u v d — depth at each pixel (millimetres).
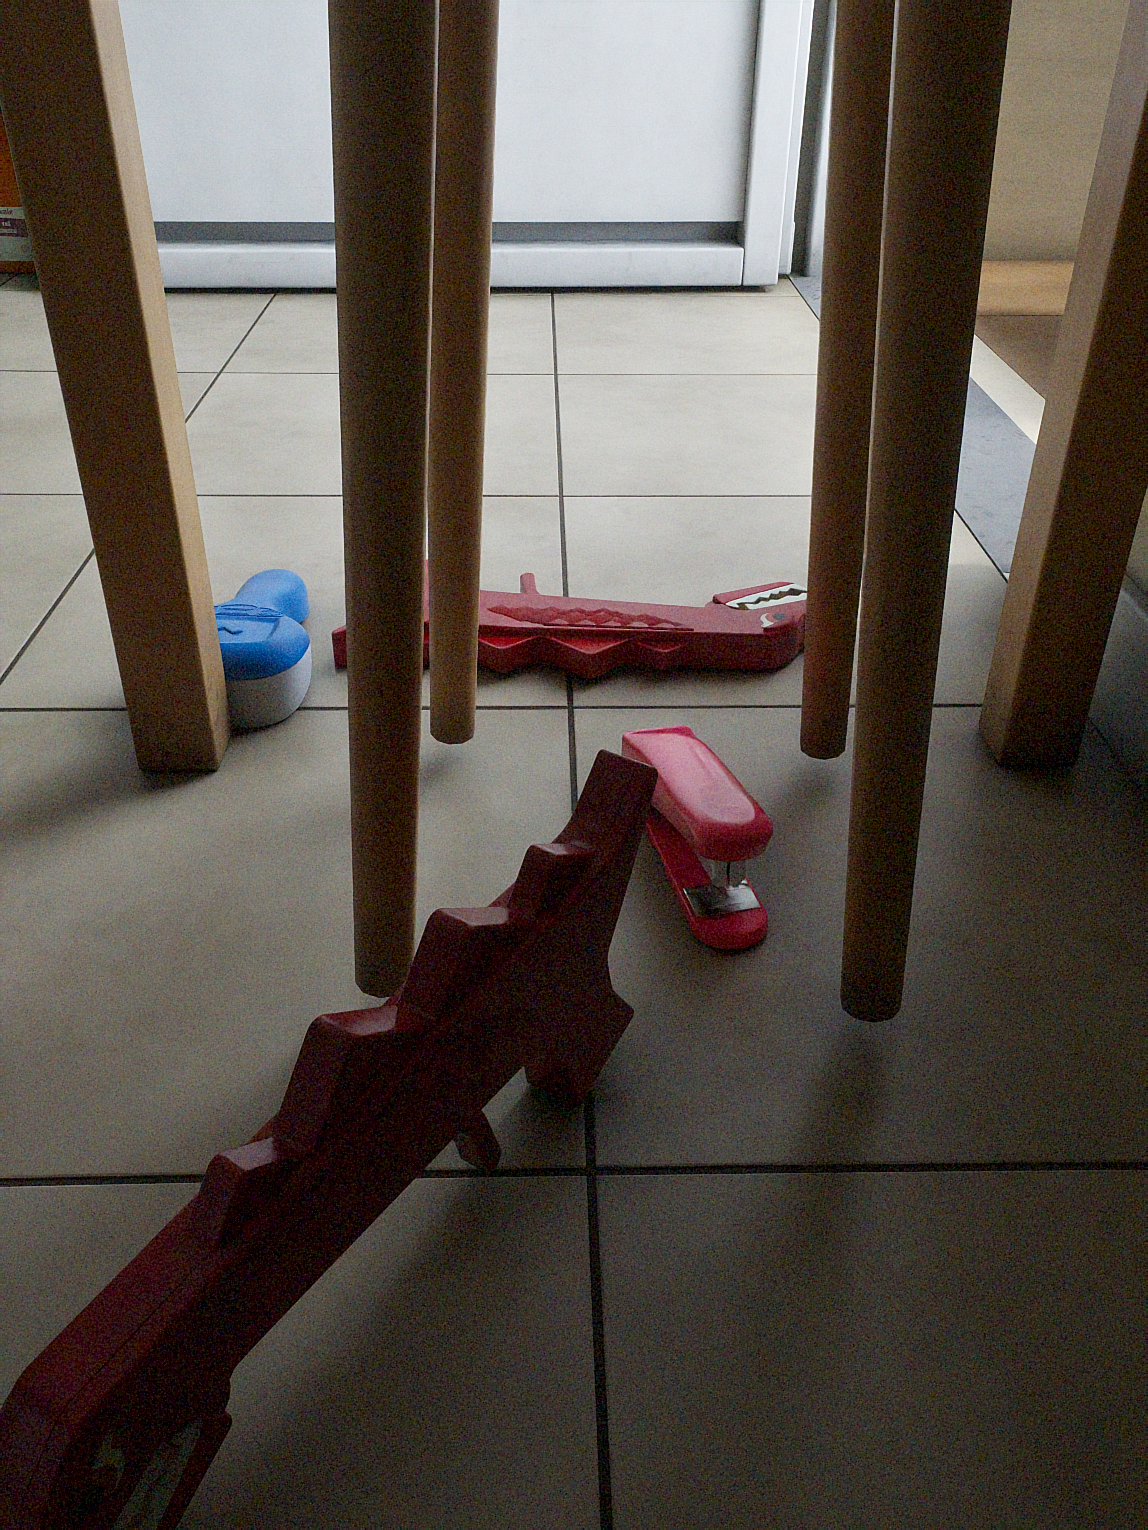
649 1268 437
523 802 669
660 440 1146
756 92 1496
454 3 488
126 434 591
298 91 1484
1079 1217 457
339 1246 377
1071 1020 539
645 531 973
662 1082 507
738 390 1272
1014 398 1256
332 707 749
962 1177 470
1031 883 616
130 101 550
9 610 848
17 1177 467
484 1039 411
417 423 415
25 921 585
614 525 982
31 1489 307
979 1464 383
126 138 544
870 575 432
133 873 615
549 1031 451
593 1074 496
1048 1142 484
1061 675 671
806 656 654
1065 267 1746
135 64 1461
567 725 735
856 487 593
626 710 749
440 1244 444
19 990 547
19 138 526
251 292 1586
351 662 457
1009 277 1695
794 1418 394
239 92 1481
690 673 787
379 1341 414
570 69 1489
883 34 486
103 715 738
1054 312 1541
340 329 404
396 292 391
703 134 1533
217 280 1565
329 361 1341
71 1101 496
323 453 1108
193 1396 339
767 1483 378
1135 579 712
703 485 1055
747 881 603
